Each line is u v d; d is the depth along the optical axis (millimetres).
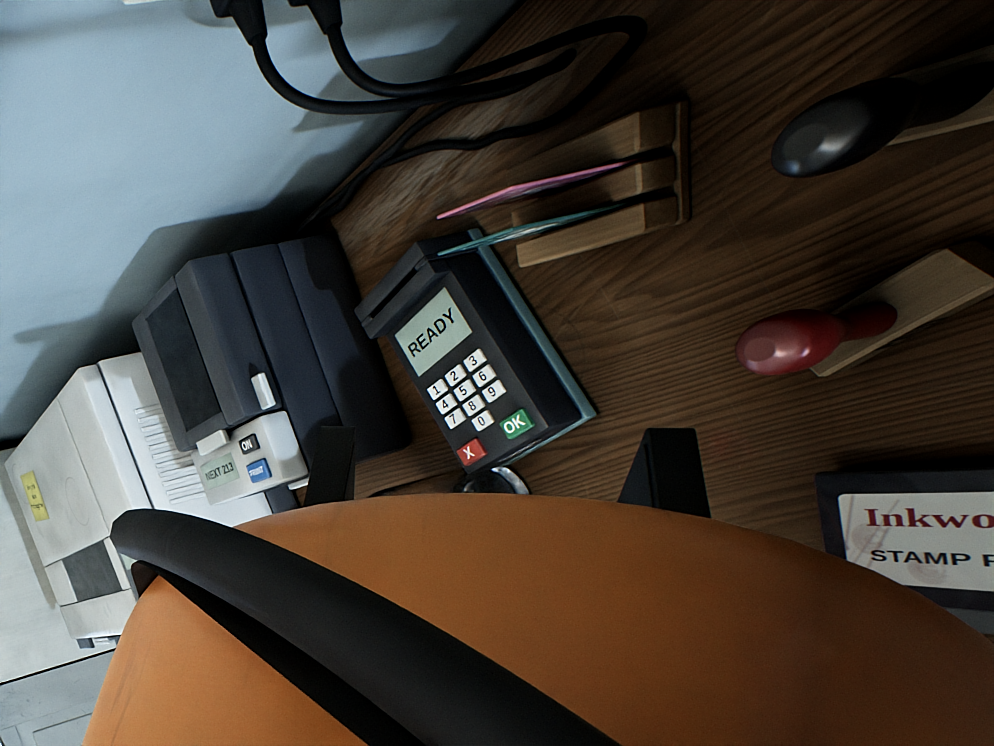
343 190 709
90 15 459
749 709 65
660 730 63
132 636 94
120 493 898
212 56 526
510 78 463
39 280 791
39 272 772
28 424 1372
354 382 728
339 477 108
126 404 896
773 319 409
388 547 80
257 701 74
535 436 578
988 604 428
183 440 816
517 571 74
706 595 71
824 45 436
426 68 620
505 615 71
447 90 447
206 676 79
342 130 672
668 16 481
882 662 69
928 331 428
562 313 576
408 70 614
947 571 434
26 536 1409
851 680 67
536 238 540
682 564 74
